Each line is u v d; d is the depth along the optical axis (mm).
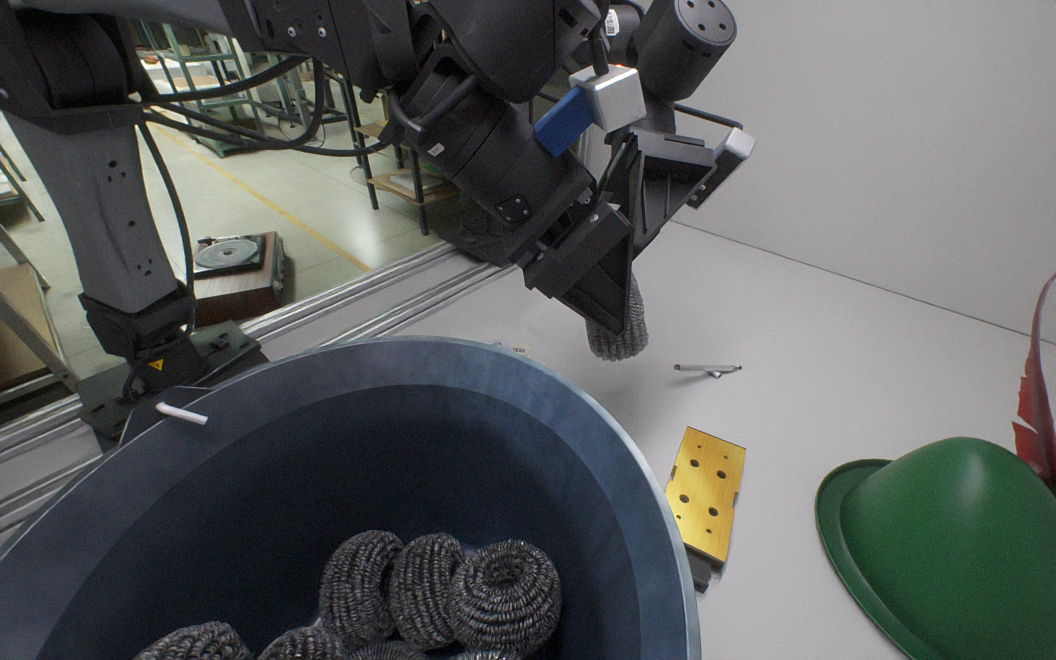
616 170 389
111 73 328
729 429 560
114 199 376
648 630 203
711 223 1001
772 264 901
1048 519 346
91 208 366
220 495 291
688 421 569
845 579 409
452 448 367
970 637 353
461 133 251
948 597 361
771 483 499
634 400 597
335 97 6131
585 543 295
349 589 325
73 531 222
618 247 287
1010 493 354
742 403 596
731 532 453
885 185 759
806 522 463
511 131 261
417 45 253
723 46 343
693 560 413
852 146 765
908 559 384
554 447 306
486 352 316
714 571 417
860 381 633
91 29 313
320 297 727
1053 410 595
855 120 746
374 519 395
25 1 264
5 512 426
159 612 257
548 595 314
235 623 308
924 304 794
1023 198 657
